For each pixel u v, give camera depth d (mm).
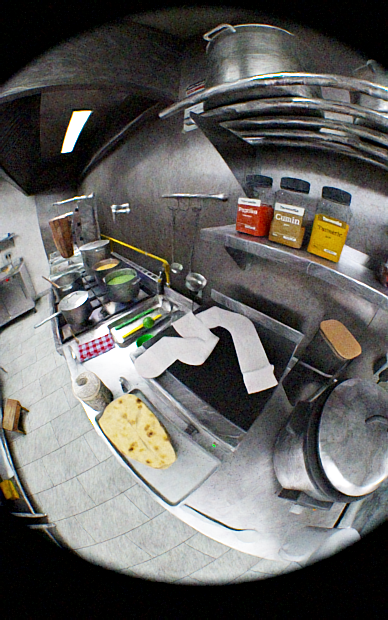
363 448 115
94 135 1042
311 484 123
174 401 355
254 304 674
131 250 1268
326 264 280
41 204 1737
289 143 291
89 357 591
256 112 194
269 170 404
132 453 280
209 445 367
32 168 904
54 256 1738
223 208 584
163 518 350
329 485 97
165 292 1044
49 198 1813
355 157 195
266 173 416
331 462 129
